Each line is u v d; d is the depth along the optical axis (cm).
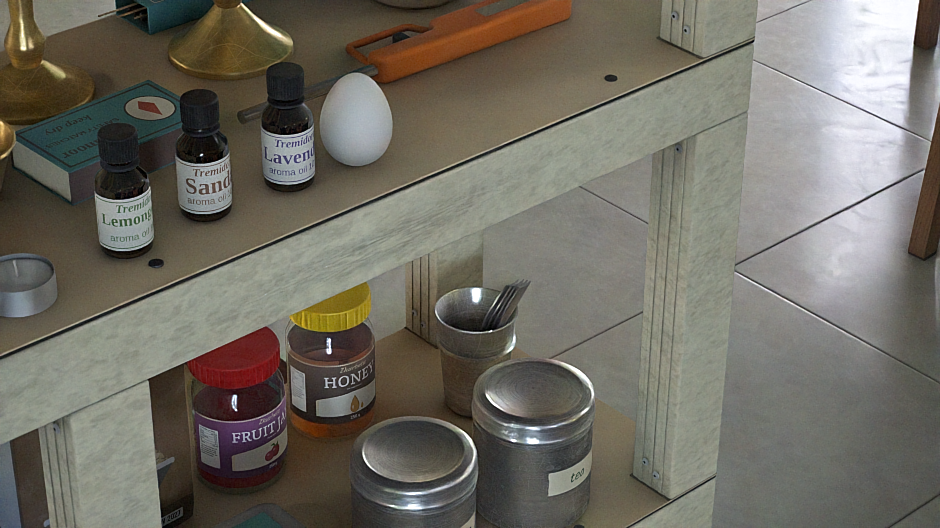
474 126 126.4
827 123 388.0
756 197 364.6
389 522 140.0
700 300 145.1
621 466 156.6
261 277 115.7
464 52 133.9
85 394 110.5
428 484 138.8
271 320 117.6
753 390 315.7
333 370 155.1
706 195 140.6
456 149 124.0
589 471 150.1
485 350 157.5
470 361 157.8
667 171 140.7
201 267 112.7
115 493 114.9
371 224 119.9
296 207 118.1
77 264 112.8
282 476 155.2
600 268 344.5
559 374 149.6
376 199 119.4
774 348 325.2
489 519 150.4
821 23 424.3
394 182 120.6
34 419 108.8
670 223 142.3
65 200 118.4
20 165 120.9
